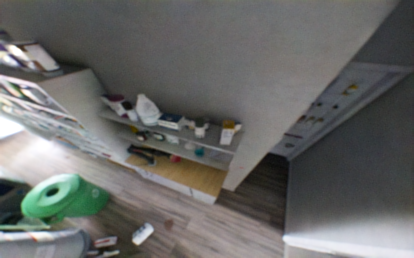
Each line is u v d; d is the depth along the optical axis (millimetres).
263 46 538
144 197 2175
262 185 2310
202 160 1163
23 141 3142
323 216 1342
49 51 1075
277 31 488
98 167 2602
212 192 1409
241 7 473
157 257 1643
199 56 664
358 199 1091
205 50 631
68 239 1560
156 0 547
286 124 795
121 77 1004
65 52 1012
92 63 999
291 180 2285
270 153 2826
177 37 631
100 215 1987
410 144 922
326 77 543
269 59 566
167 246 1720
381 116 1220
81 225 1896
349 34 431
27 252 1154
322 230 1283
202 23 552
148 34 671
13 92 1268
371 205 984
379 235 866
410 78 1121
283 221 1914
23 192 2223
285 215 1969
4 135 3002
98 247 1717
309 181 1804
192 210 2028
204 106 926
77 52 964
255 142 1031
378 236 869
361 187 1111
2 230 1855
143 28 656
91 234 1818
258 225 1881
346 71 1346
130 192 2237
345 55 472
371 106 1375
